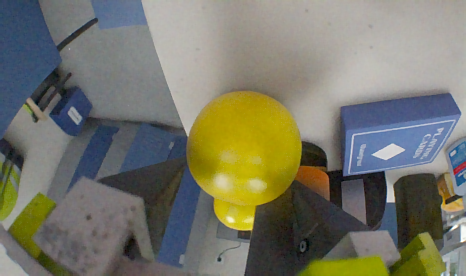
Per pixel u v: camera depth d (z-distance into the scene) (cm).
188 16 7.6
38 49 19.6
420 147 8.8
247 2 6.7
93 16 70.6
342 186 15.4
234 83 10.8
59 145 132.5
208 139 8.0
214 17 7.5
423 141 8.3
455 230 82.5
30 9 13.0
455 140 8.9
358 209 13.4
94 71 107.9
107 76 111.3
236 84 10.9
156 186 6.9
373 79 8.2
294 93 10.6
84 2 61.8
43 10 58.1
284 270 9.1
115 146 139.2
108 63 100.9
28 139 93.8
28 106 78.0
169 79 11.3
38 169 105.9
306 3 6.1
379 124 8.5
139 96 125.4
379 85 8.4
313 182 12.1
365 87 8.8
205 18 7.6
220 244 142.5
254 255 10.9
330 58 8.1
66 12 64.7
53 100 118.4
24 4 10.9
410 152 9.6
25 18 13.0
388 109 8.6
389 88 8.3
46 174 115.7
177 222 106.2
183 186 119.6
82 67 105.0
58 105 113.1
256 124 7.7
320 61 8.4
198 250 126.2
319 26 6.9
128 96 127.1
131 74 107.7
